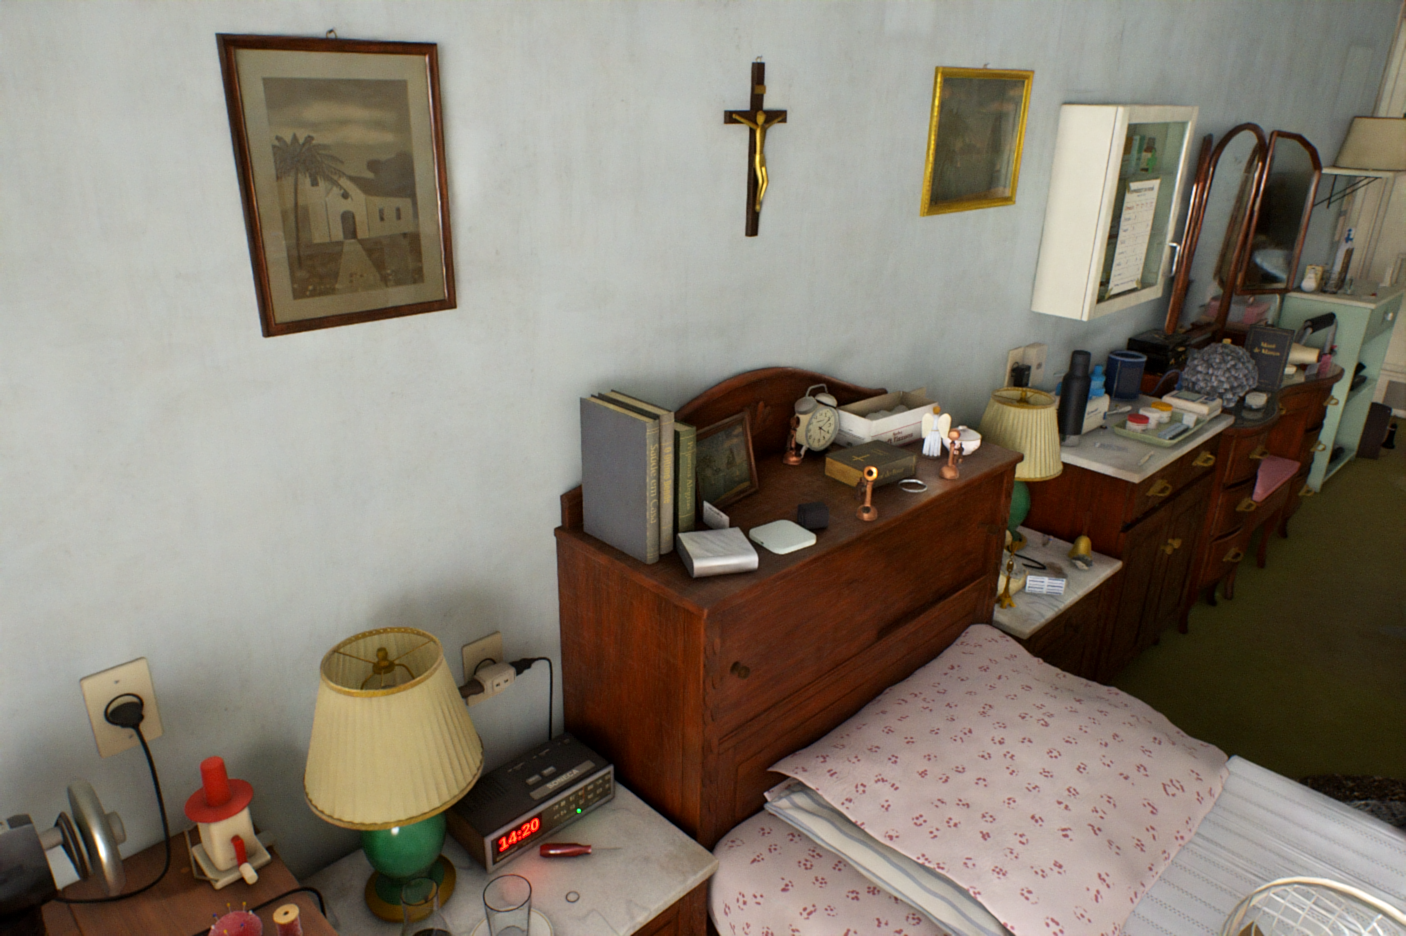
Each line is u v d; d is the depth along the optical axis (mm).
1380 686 3046
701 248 1720
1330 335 4149
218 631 1288
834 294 2034
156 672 1245
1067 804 1564
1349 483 4630
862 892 1530
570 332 1565
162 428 1166
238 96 1111
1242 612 3460
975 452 2031
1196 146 3200
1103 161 2439
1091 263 2527
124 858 1285
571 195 1490
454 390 1441
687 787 1567
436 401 1425
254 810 1404
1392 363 5530
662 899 1437
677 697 1523
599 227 1546
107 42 1018
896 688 1910
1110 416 2906
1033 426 2379
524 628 1679
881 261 2120
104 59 1020
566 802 1549
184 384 1169
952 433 1865
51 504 1104
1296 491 3765
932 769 1630
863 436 1995
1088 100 2581
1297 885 772
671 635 1492
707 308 1774
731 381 1838
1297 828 1663
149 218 1092
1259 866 1582
